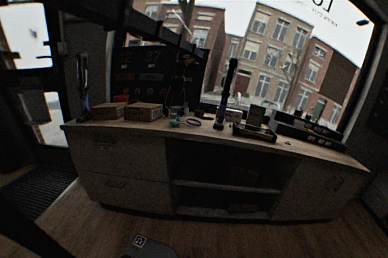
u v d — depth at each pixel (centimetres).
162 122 54.9
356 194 178.1
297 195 88.1
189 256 68.1
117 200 61.6
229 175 81.6
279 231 103.6
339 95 100.9
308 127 101.1
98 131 37.3
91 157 42.8
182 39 28.4
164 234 73.0
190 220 88.7
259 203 109.9
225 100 59.4
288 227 109.4
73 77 33.8
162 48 52.9
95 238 46.9
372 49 72.7
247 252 82.0
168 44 25.9
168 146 56.6
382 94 91.1
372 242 114.5
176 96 73.4
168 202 70.8
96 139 39.6
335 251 97.7
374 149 133.0
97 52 34.1
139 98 66.5
